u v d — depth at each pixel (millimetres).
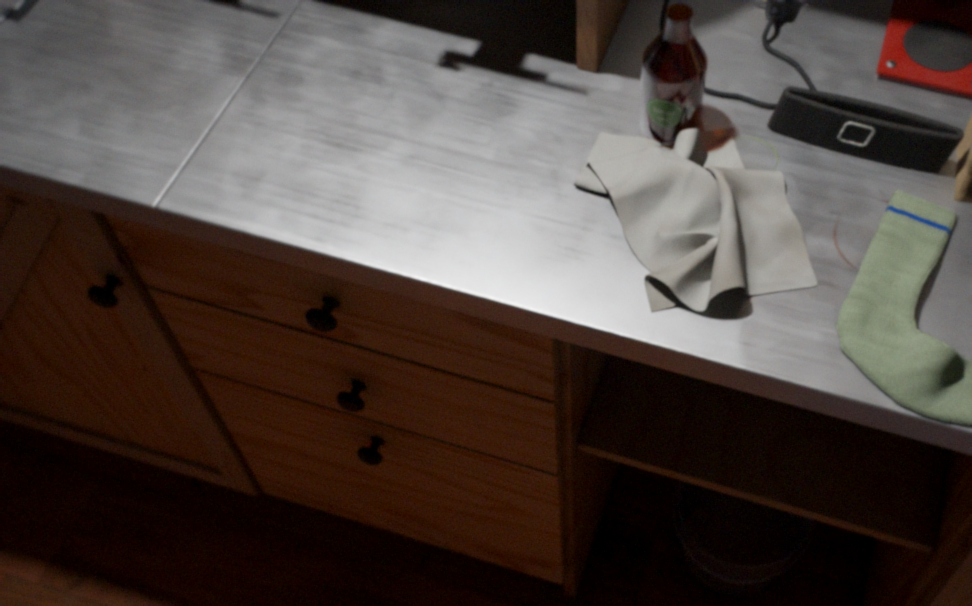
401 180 1118
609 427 1388
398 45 1228
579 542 1657
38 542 1808
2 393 1743
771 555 1831
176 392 1499
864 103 1124
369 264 1057
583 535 1683
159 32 1226
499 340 1140
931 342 980
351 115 1166
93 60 1198
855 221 1107
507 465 1390
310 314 1156
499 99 1187
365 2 1266
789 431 1393
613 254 1074
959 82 1207
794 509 1339
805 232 1097
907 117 1118
